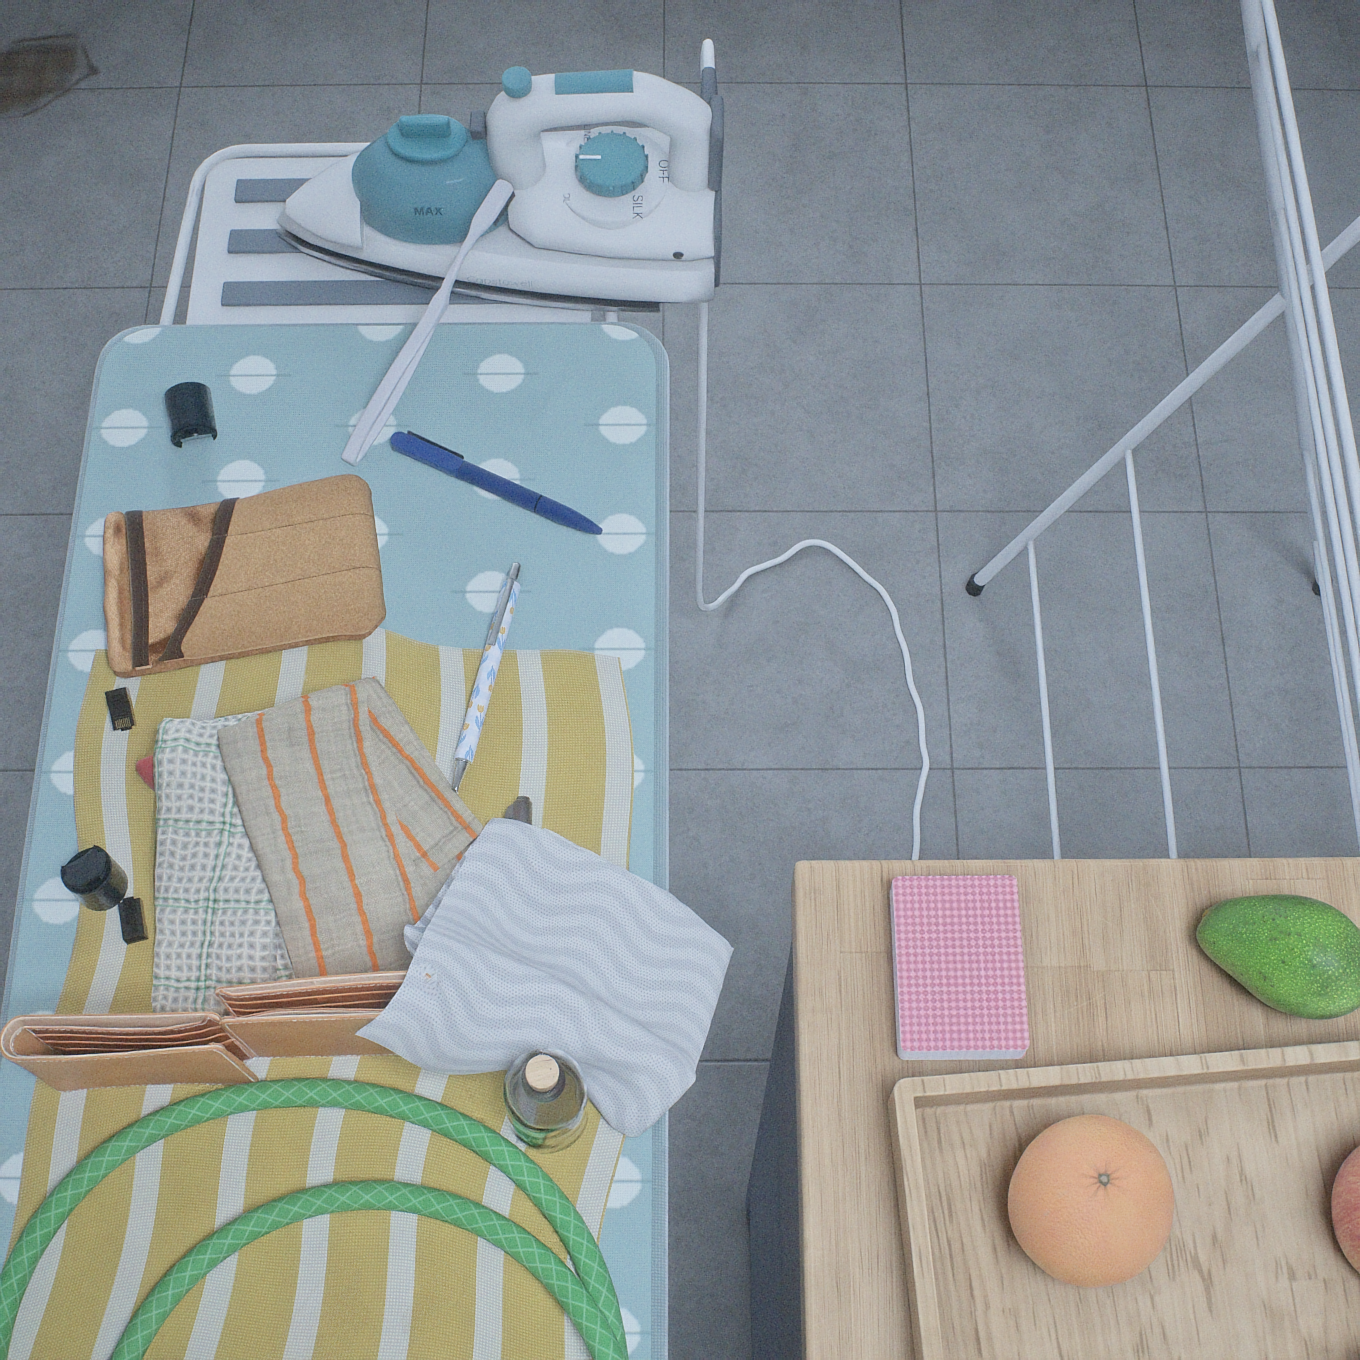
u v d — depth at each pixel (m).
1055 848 1.820
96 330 2.206
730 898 1.928
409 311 1.193
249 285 1.196
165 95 2.351
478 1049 0.921
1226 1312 0.892
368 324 1.167
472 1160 0.957
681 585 2.072
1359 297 2.233
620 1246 0.940
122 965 0.997
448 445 1.128
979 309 2.222
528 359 1.153
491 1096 0.970
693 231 1.145
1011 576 2.078
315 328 1.162
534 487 1.117
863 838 1.954
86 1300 0.927
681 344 2.200
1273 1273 0.900
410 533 1.104
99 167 2.304
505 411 1.138
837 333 2.207
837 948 0.971
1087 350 2.199
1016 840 1.954
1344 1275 0.899
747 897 1.928
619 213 1.141
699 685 2.024
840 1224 0.915
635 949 0.997
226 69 2.368
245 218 1.222
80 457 2.136
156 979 0.986
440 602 1.086
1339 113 2.348
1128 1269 0.852
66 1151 0.957
